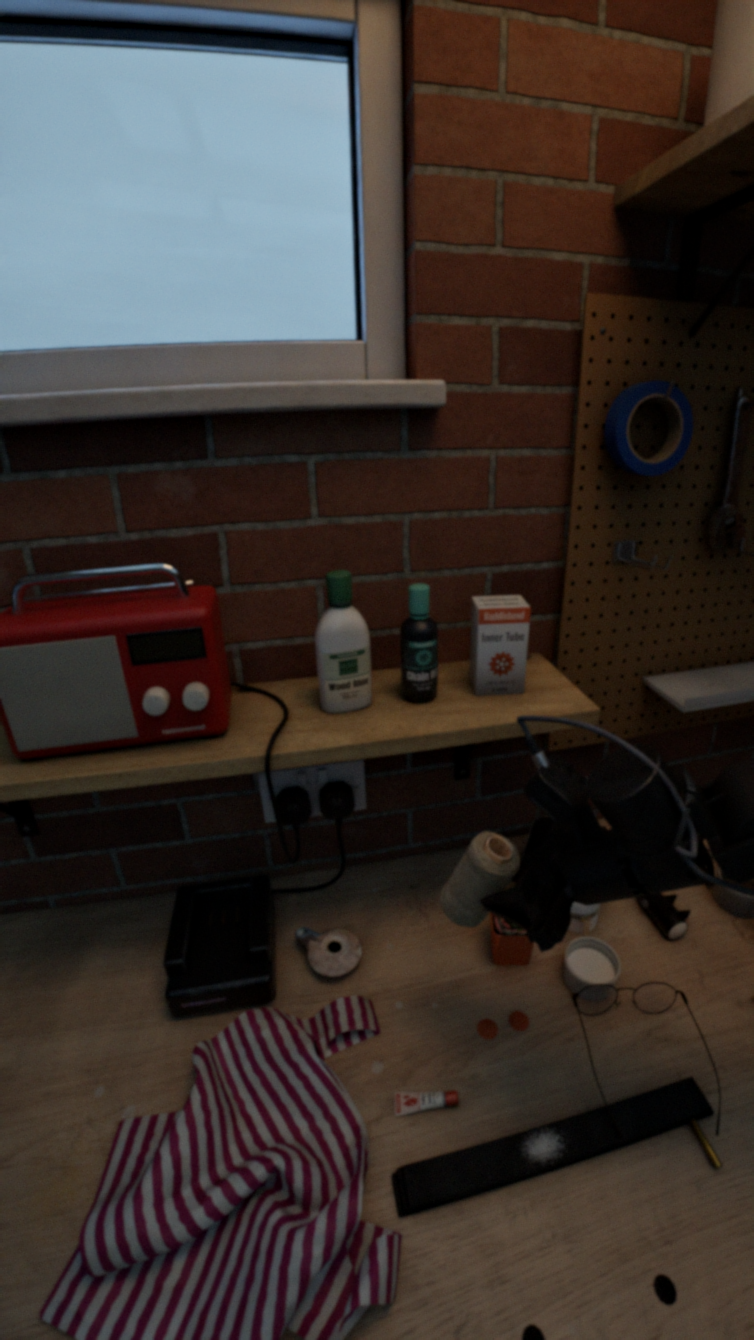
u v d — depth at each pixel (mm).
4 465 546
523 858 525
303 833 807
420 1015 618
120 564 611
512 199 557
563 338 625
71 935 715
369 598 694
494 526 694
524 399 643
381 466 636
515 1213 442
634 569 737
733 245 624
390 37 512
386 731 588
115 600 549
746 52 430
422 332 590
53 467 558
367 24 503
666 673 818
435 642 622
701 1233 422
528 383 636
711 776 964
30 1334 368
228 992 605
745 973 647
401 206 575
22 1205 441
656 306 611
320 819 804
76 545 592
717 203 549
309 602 678
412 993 644
